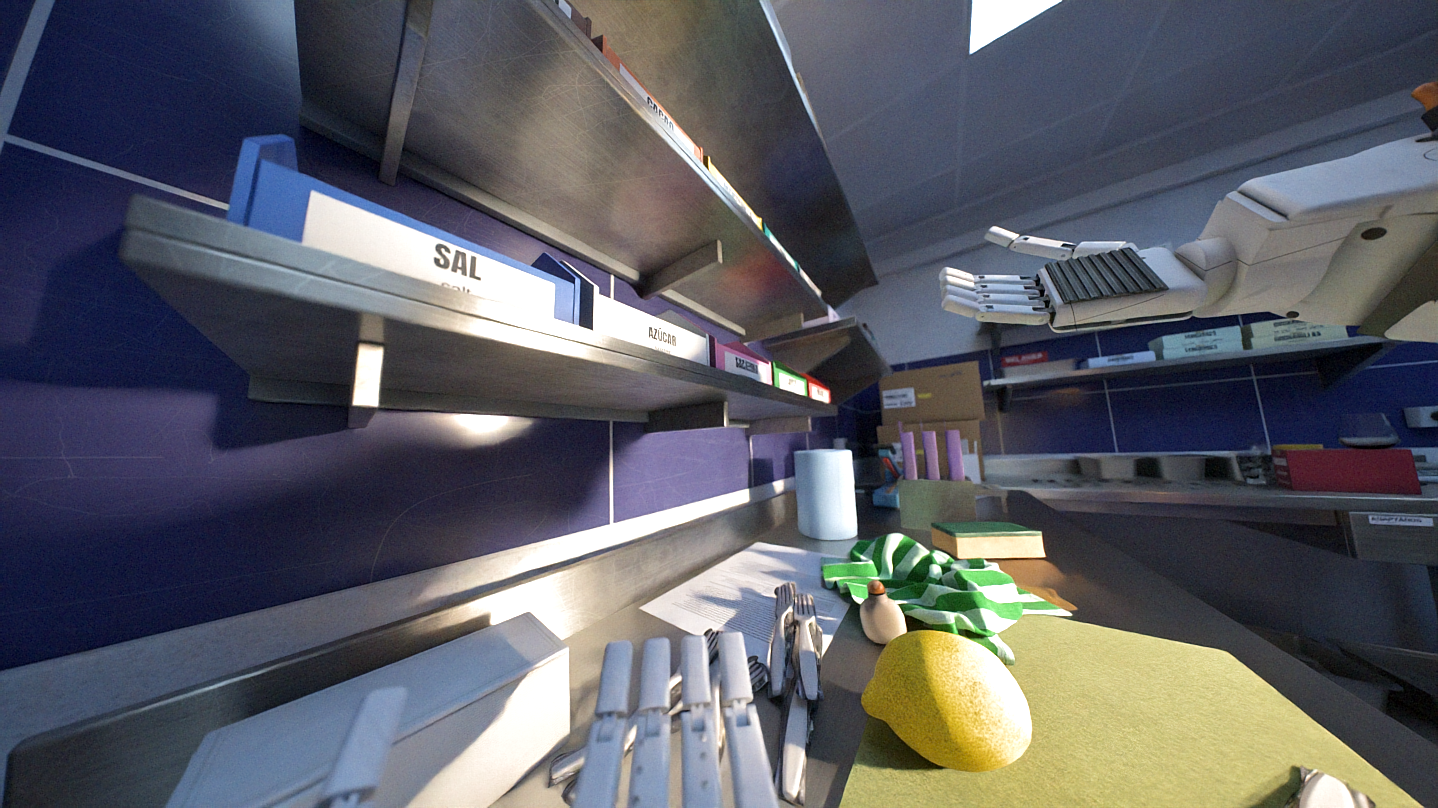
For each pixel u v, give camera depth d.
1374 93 1.040
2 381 0.150
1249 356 1.067
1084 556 0.494
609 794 0.102
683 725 0.126
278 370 0.202
